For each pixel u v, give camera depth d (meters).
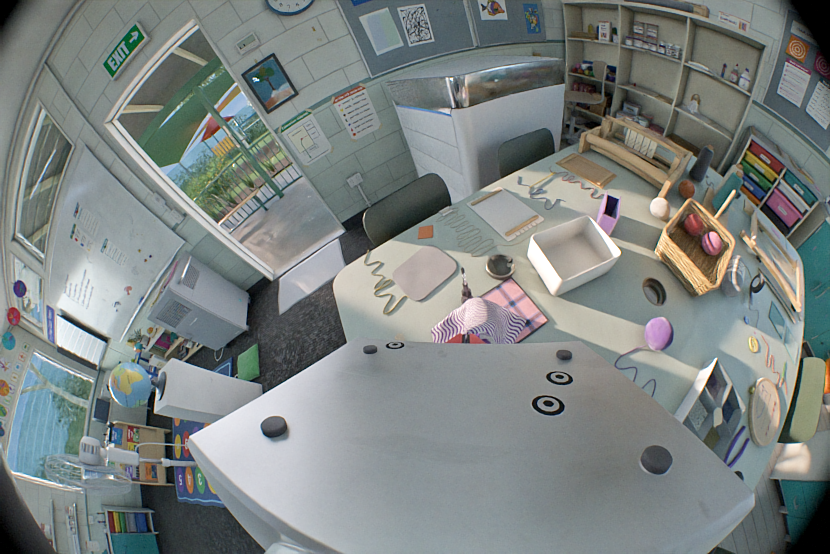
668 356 0.221
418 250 0.585
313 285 1.669
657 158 0.435
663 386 0.202
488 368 0.062
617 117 1.152
